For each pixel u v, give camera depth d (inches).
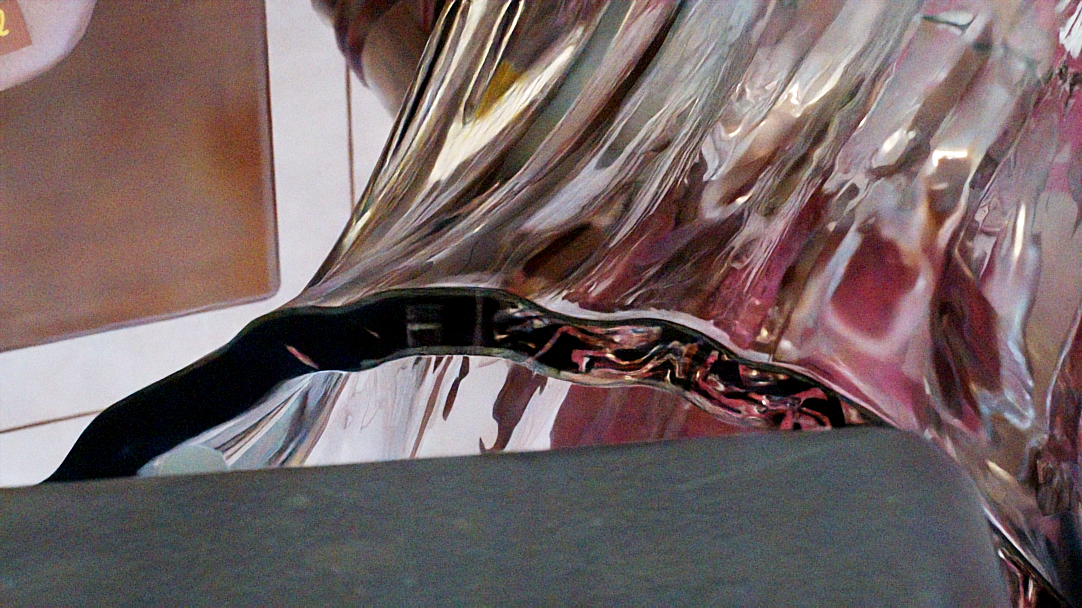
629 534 2.93
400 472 3.11
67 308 25.51
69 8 21.62
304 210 54.55
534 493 3.03
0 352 25.53
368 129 54.09
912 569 2.83
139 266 25.55
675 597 2.81
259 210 25.70
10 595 2.92
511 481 3.06
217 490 3.10
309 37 52.50
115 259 25.41
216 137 25.11
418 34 41.97
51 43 21.72
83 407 55.13
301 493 3.07
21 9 21.42
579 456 3.11
